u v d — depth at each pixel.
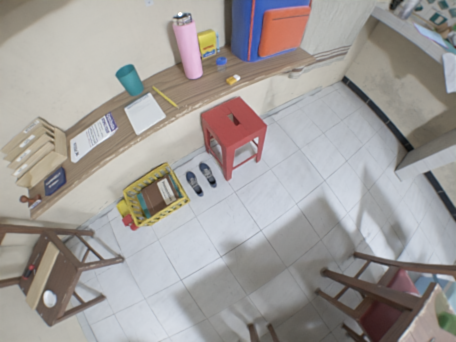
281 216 1.124
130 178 1.012
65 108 0.418
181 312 0.916
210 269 1.018
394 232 1.035
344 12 0.558
